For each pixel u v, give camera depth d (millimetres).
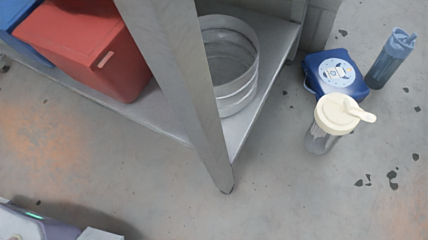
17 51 769
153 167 763
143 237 670
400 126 746
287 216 662
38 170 793
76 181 764
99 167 779
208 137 318
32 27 515
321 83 774
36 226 471
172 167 757
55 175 780
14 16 550
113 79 526
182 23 169
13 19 546
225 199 699
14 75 1020
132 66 567
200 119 269
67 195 745
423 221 613
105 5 516
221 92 489
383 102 790
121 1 148
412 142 718
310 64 812
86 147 817
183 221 682
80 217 709
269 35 704
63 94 935
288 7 792
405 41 650
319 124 581
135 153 791
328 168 711
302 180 703
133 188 738
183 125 313
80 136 839
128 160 782
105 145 814
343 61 805
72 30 490
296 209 668
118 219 699
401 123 750
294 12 693
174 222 683
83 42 468
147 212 702
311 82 814
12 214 486
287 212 667
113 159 788
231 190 702
